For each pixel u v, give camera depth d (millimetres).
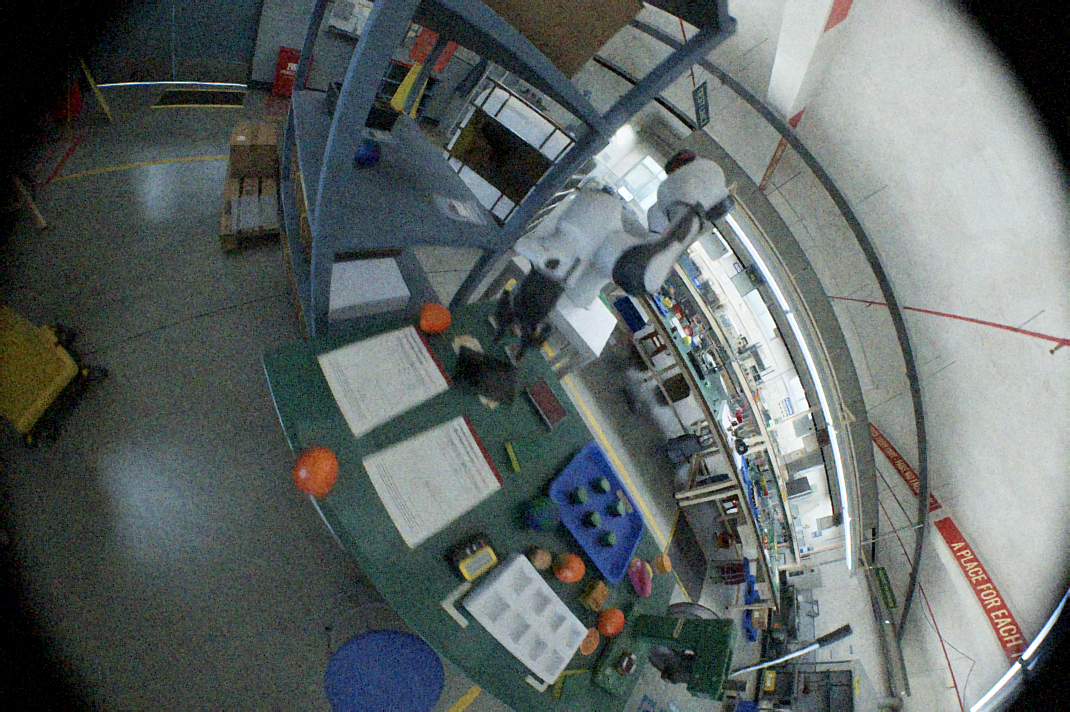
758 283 1899
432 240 461
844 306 2529
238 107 731
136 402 297
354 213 347
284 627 410
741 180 2238
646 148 5397
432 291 884
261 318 776
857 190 1051
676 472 2614
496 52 221
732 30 144
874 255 1024
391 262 741
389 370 413
